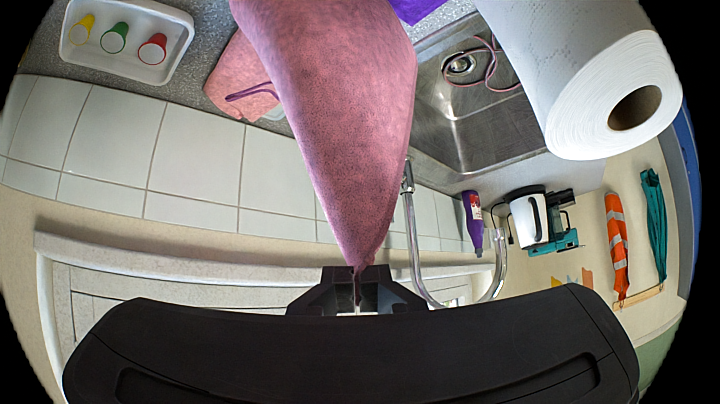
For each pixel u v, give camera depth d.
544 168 0.731
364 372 0.064
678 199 0.673
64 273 0.253
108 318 0.069
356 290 0.128
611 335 0.051
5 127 0.103
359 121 0.145
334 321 0.085
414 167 0.697
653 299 0.809
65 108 0.226
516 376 0.053
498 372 0.057
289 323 0.084
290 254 0.470
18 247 0.139
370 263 0.143
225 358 0.067
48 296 0.198
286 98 0.153
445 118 0.775
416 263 0.570
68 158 0.232
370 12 0.164
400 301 0.107
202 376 0.059
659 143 0.892
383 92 0.157
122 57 0.244
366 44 0.155
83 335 0.246
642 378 0.554
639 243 1.036
